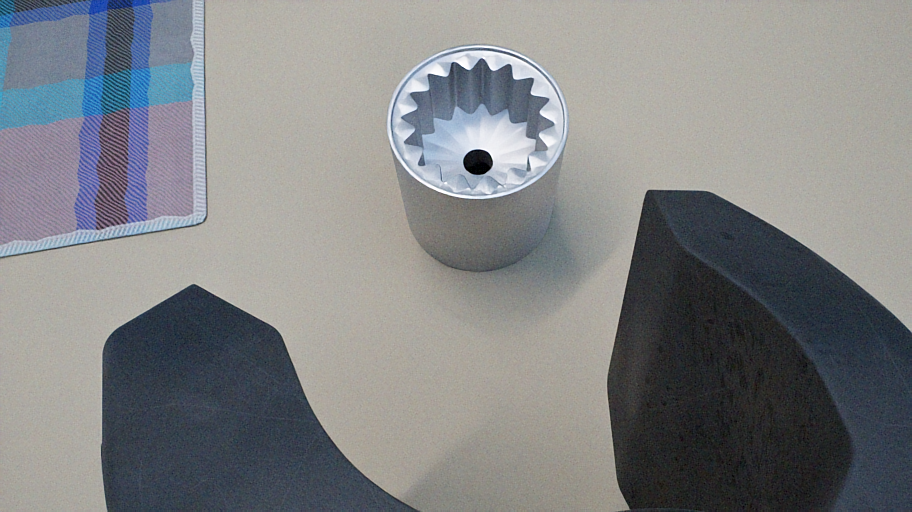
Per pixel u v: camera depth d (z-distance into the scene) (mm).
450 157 206
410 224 220
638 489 150
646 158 235
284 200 233
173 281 223
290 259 225
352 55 255
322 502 74
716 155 235
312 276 222
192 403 89
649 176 233
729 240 116
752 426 106
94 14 264
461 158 206
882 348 91
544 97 188
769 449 101
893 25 254
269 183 236
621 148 237
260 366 93
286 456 79
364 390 208
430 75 192
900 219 225
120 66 255
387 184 234
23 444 204
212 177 237
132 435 85
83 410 208
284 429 82
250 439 82
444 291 219
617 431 161
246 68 254
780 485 98
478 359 211
